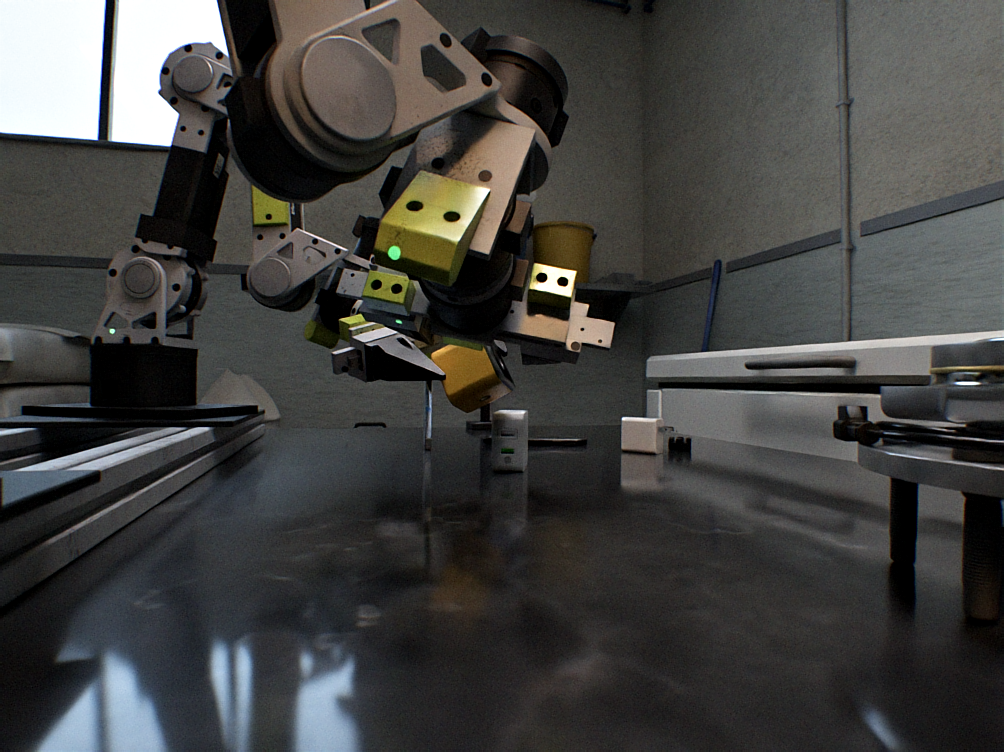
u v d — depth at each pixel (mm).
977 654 181
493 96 286
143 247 606
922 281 1423
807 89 1788
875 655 183
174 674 167
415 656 183
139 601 222
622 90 2773
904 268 1471
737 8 2111
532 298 393
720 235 2216
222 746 134
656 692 162
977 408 216
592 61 2730
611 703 156
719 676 171
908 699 156
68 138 2112
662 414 1301
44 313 2111
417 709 153
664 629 205
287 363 2351
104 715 145
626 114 2777
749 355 1018
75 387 1892
